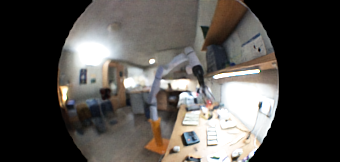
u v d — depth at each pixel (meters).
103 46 1.470
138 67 5.196
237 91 0.394
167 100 2.583
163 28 1.476
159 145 0.853
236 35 0.252
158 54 3.071
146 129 1.397
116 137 0.869
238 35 0.228
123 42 1.762
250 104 0.203
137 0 0.436
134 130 1.291
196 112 0.665
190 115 0.616
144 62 4.654
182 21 1.188
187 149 0.229
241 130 0.177
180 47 2.744
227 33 0.338
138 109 2.303
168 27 1.443
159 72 0.661
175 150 0.216
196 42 1.887
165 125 1.597
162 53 3.024
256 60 0.069
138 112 2.299
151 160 0.529
